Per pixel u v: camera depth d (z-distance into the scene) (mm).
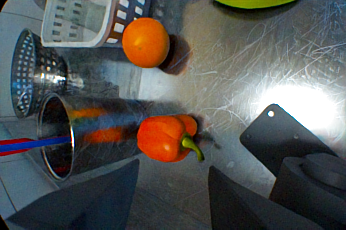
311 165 104
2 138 463
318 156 120
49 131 280
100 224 62
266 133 220
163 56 270
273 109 215
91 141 226
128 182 95
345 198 77
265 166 222
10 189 273
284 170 112
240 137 237
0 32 517
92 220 55
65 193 59
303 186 94
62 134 299
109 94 392
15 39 576
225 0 222
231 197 78
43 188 307
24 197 268
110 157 266
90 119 231
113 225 76
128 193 97
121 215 87
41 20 641
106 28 243
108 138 250
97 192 64
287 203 101
